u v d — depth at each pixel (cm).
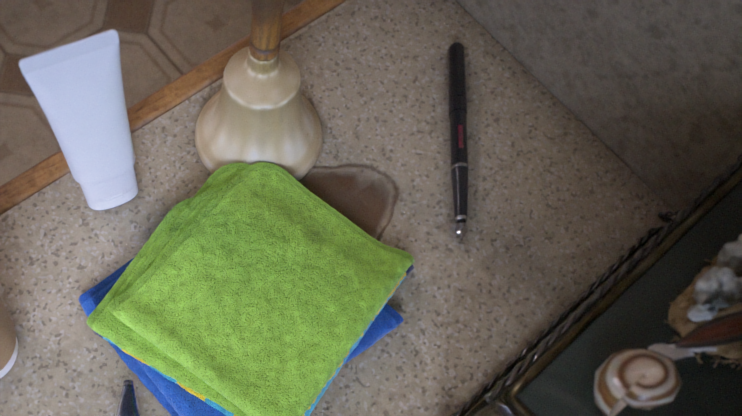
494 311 39.1
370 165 41.5
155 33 155.0
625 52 37.5
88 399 37.4
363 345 37.7
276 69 35.9
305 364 35.5
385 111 42.6
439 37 44.2
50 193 40.8
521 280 39.6
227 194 38.2
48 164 41.3
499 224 40.6
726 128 35.5
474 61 43.7
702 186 38.5
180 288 36.6
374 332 37.8
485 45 44.0
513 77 43.4
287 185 39.5
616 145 41.6
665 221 40.7
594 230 40.5
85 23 155.6
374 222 40.4
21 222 40.2
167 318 36.1
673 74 36.0
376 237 40.2
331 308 36.4
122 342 35.9
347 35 44.1
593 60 39.4
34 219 40.3
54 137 147.4
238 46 43.7
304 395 35.0
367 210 40.6
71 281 39.3
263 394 34.9
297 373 35.3
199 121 41.4
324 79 43.2
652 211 40.9
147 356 35.8
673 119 37.6
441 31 44.3
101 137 34.4
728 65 33.5
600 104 40.8
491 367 38.2
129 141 36.0
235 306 36.3
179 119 42.3
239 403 34.8
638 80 37.9
